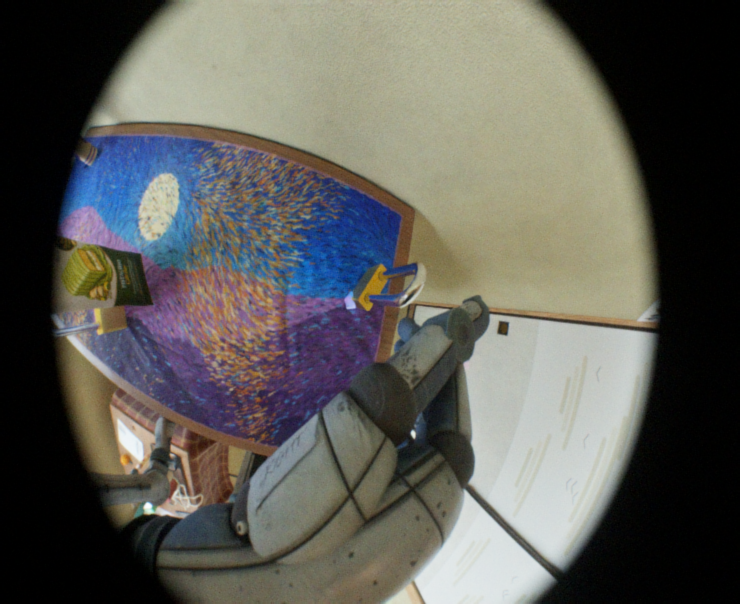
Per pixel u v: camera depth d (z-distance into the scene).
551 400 0.344
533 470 0.310
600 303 0.165
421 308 1.356
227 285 0.180
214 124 0.153
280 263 0.203
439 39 0.057
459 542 0.412
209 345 0.171
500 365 0.620
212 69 0.079
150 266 0.133
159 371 0.138
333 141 0.187
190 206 0.154
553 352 0.384
